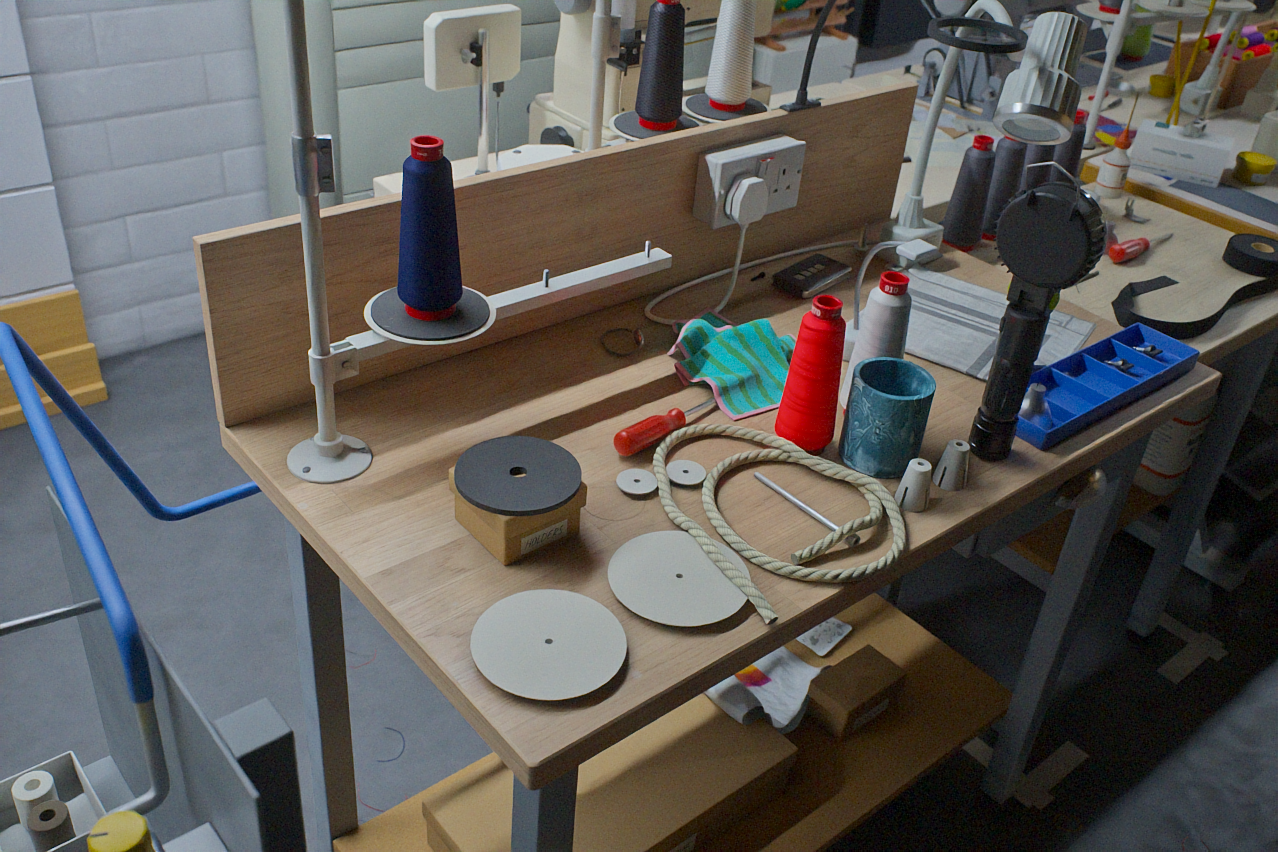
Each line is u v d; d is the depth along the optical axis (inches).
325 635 51.92
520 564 41.16
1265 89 93.54
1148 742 79.29
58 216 97.86
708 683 38.27
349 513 42.74
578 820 57.17
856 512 45.20
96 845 27.41
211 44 101.15
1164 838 72.83
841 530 42.91
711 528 43.68
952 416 51.53
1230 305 66.34
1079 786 75.68
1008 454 48.99
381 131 106.59
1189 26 120.37
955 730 68.18
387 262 47.74
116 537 88.14
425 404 49.04
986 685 71.39
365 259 46.99
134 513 90.58
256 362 45.98
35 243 97.70
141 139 101.09
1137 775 76.83
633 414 49.66
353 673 78.74
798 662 71.33
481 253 50.66
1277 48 101.15
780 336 56.31
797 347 45.96
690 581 40.59
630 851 55.95
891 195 68.22
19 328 97.65
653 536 42.46
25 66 91.03
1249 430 103.48
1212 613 90.87
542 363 52.51
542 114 72.40
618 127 59.85
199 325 112.80
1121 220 75.93
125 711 35.68
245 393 46.32
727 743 61.90
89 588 34.04
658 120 59.43
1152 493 79.24
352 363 43.49
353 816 59.16
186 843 30.07
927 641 74.18
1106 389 54.24
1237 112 95.20
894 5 151.84
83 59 95.19
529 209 51.23
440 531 42.31
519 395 50.18
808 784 64.08
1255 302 67.29
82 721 73.70
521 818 39.63
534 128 73.50
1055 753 77.79
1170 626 89.16
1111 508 60.21
